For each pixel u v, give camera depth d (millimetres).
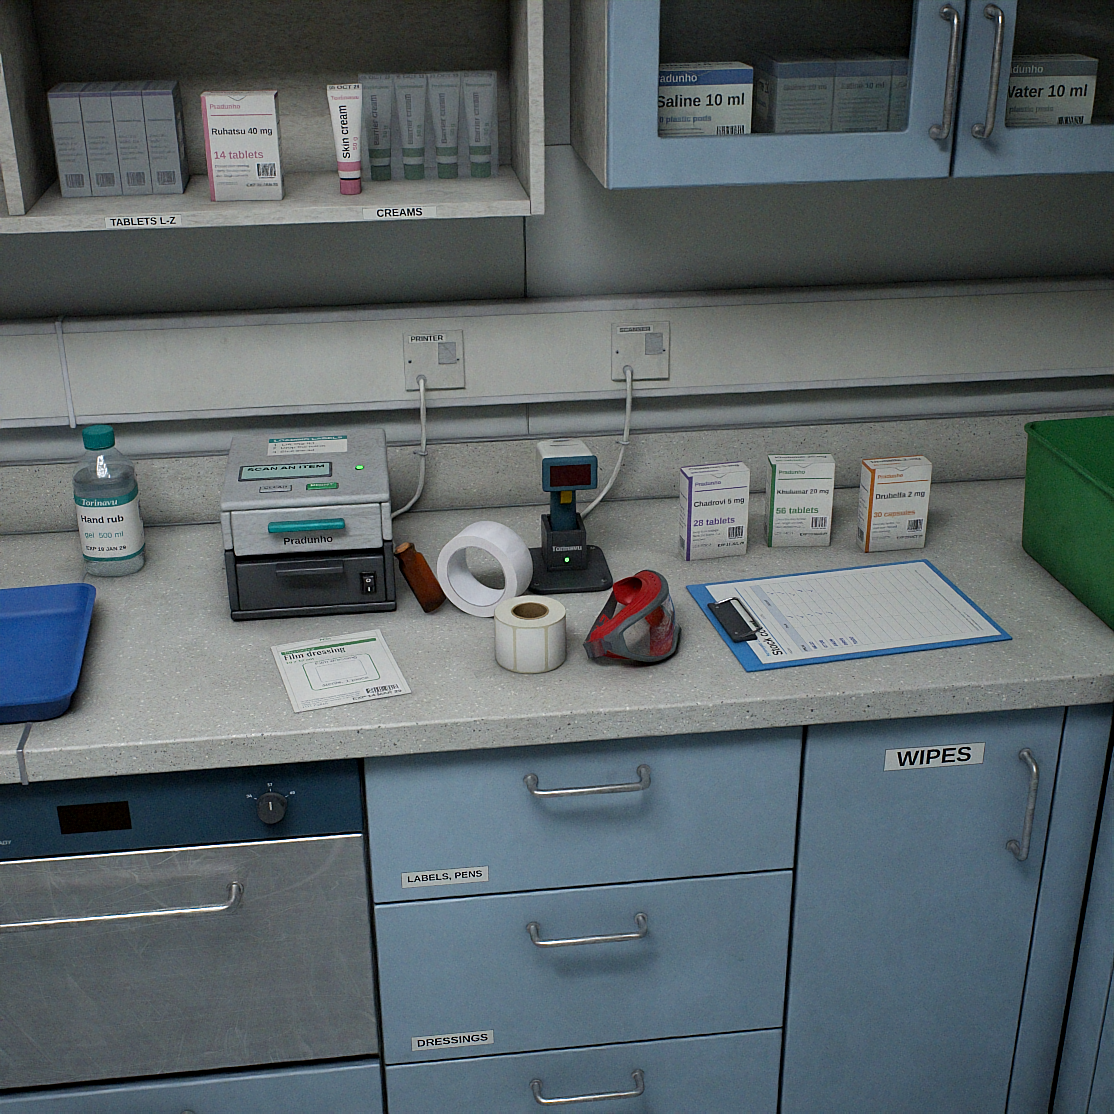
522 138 1837
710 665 1759
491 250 2048
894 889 1850
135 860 1699
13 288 1990
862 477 2020
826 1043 1938
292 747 1641
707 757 1738
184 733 1632
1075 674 1733
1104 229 2145
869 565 1994
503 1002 1846
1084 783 1820
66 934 1728
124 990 1769
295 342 2029
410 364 2054
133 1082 1839
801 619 1853
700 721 1692
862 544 2041
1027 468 1992
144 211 1753
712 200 2058
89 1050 1798
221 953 1765
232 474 1881
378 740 1651
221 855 1710
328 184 1888
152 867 1705
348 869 1739
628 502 2201
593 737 1683
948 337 2143
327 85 1784
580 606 1899
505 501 2188
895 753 1768
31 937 1723
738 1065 1935
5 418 2022
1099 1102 1892
